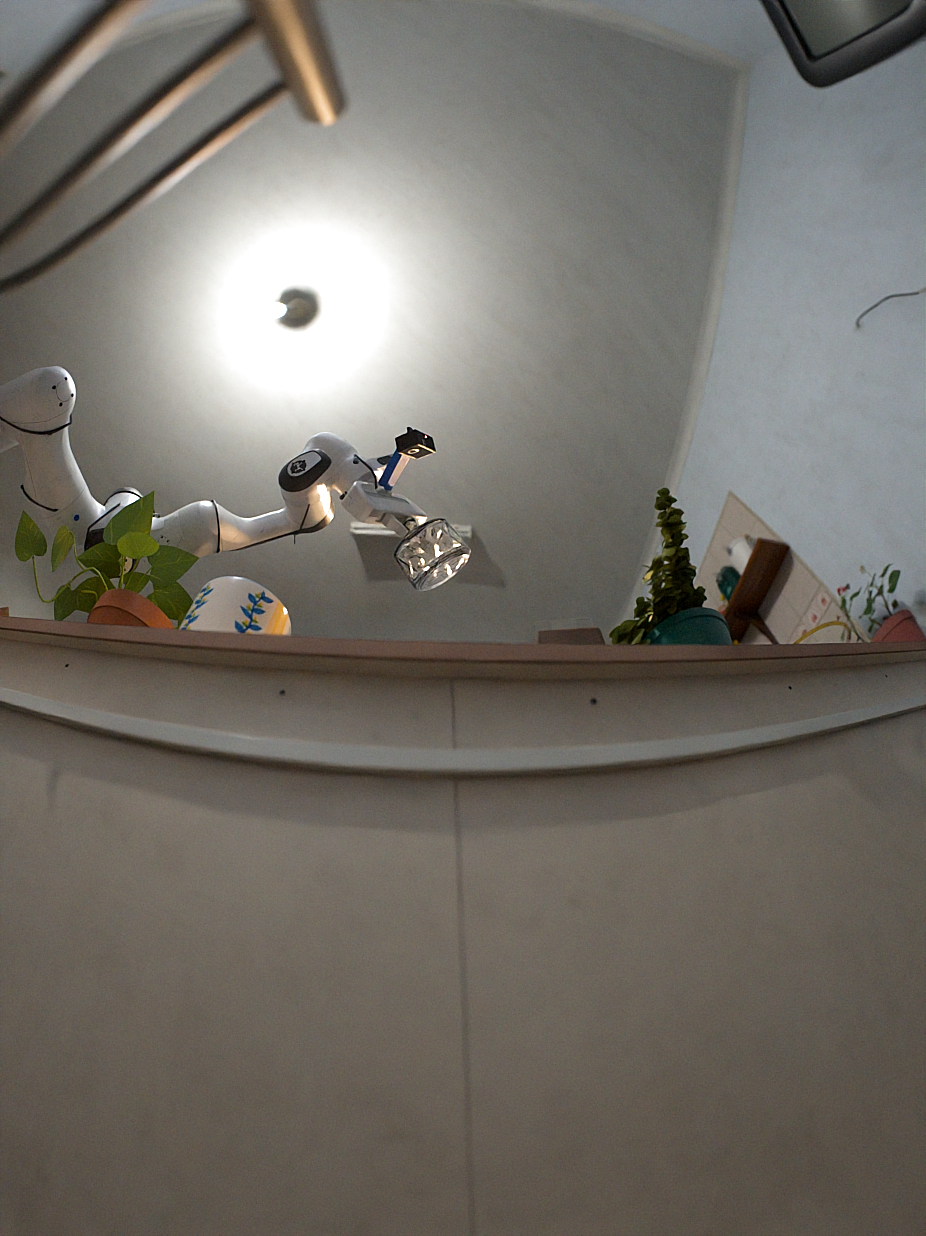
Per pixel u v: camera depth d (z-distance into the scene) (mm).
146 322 1422
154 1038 137
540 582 2515
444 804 320
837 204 570
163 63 552
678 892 253
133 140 777
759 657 430
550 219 1262
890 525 756
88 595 565
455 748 362
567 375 1754
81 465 1852
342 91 99
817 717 387
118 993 153
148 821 268
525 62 732
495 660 412
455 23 607
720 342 1470
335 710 383
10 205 760
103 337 1413
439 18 589
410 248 1368
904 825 251
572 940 232
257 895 243
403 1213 76
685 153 937
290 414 1846
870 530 839
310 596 2545
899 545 728
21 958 140
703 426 1745
